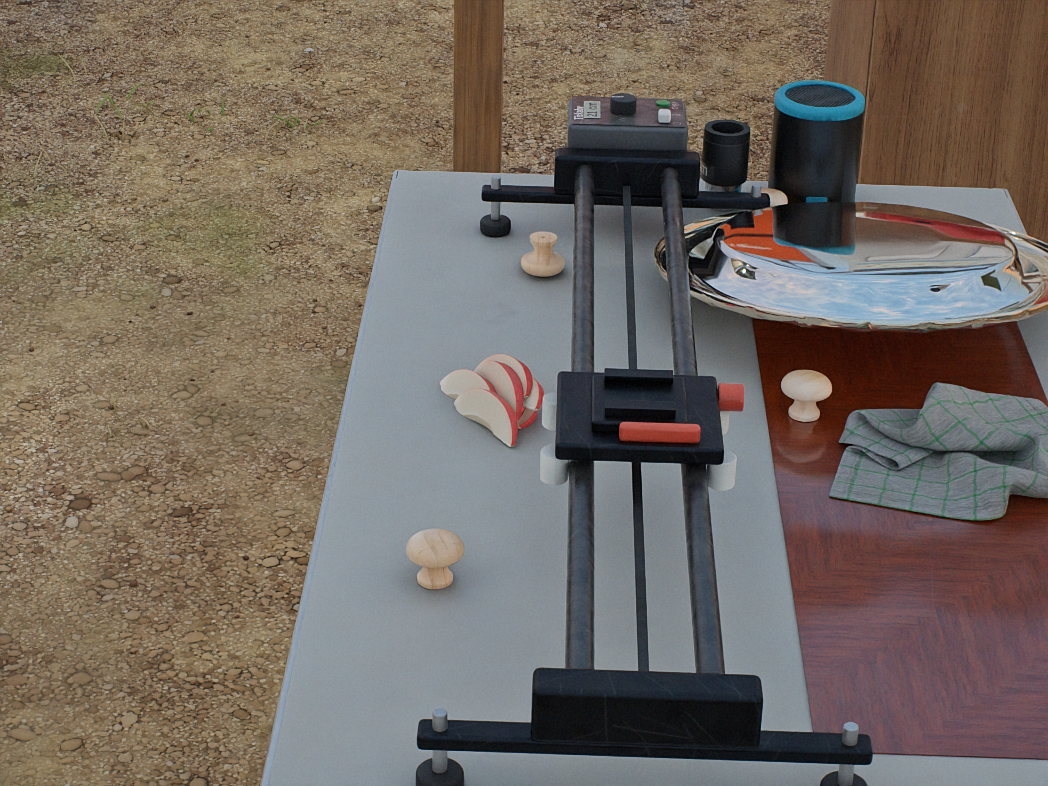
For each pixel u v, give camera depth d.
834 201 1.914
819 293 1.635
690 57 4.532
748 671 1.313
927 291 1.629
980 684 1.305
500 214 1.895
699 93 4.339
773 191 1.900
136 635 2.611
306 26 4.658
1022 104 3.160
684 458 1.380
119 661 2.563
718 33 4.676
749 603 1.379
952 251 1.700
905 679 1.308
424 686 1.292
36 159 3.953
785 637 1.346
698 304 1.770
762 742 1.182
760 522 1.468
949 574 1.413
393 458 1.534
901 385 1.649
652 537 1.448
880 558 1.429
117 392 3.161
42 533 2.812
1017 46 3.118
